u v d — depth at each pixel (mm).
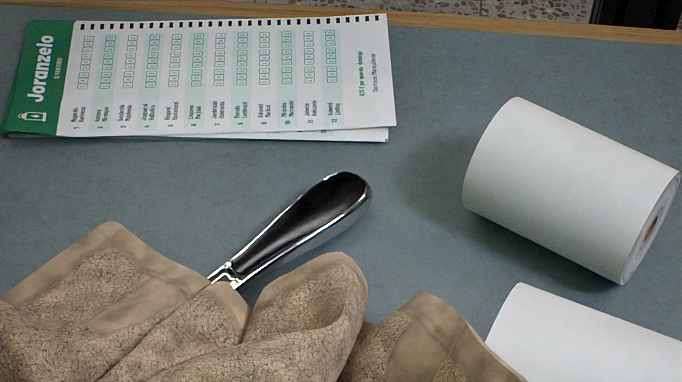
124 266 496
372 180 533
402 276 503
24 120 537
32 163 533
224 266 491
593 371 391
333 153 542
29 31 576
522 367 394
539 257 511
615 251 468
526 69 578
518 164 475
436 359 410
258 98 556
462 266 507
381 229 517
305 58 572
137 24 583
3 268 499
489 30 595
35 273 491
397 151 544
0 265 500
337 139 543
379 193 529
